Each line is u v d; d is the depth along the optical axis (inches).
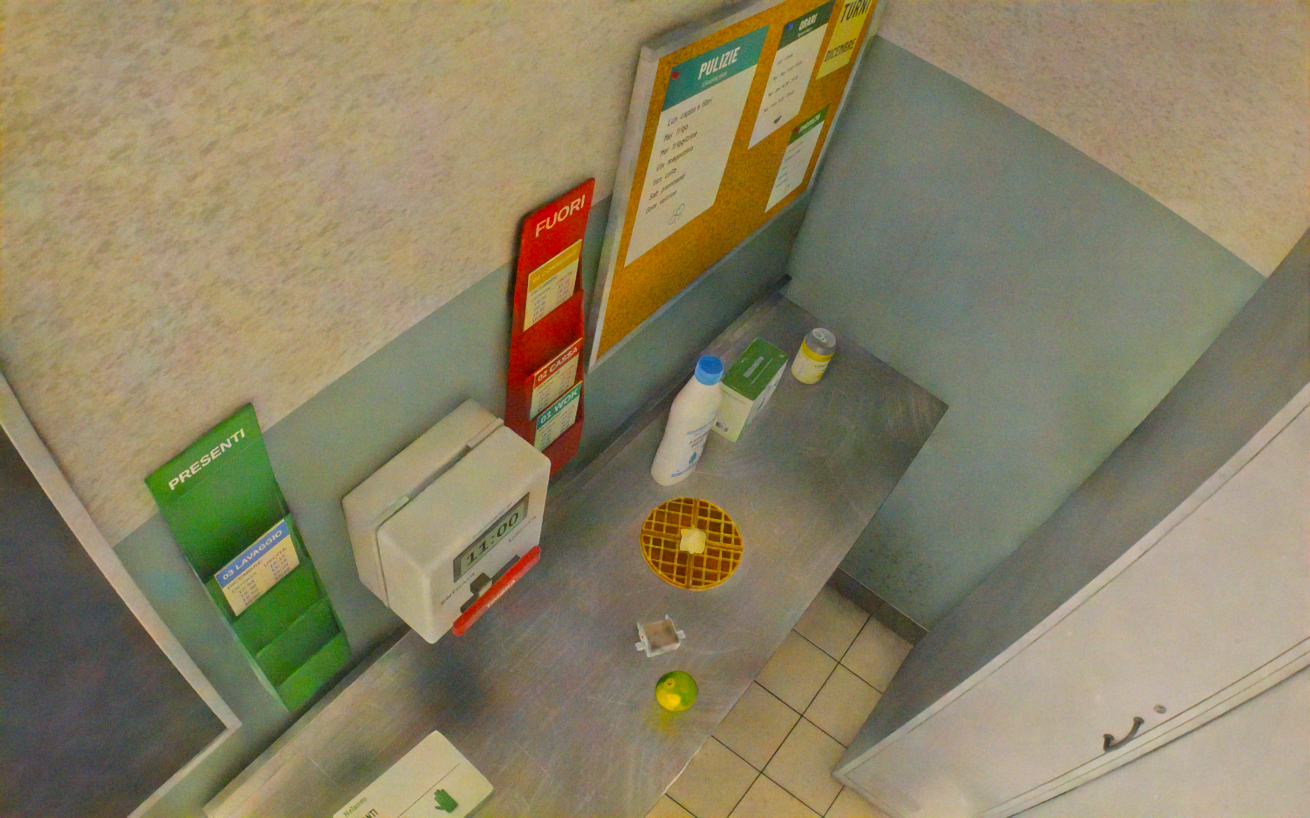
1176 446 46.78
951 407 71.30
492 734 47.51
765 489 61.56
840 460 64.38
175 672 30.82
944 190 60.00
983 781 65.81
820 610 94.34
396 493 35.35
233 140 19.90
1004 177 56.32
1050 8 47.19
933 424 68.35
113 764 30.22
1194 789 44.84
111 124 16.53
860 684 89.42
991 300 62.84
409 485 35.70
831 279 71.59
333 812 42.90
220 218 21.12
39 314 17.68
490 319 37.15
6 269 16.19
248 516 29.49
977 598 76.70
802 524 60.24
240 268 22.88
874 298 69.91
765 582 56.88
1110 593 46.39
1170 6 42.26
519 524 39.17
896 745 70.76
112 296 19.42
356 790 43.94
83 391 20.24
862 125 61.07
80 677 25.60
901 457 65.61
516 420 43.27
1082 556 52.15
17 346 17.57
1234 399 41.03
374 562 37.03
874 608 93.72
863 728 84.69
